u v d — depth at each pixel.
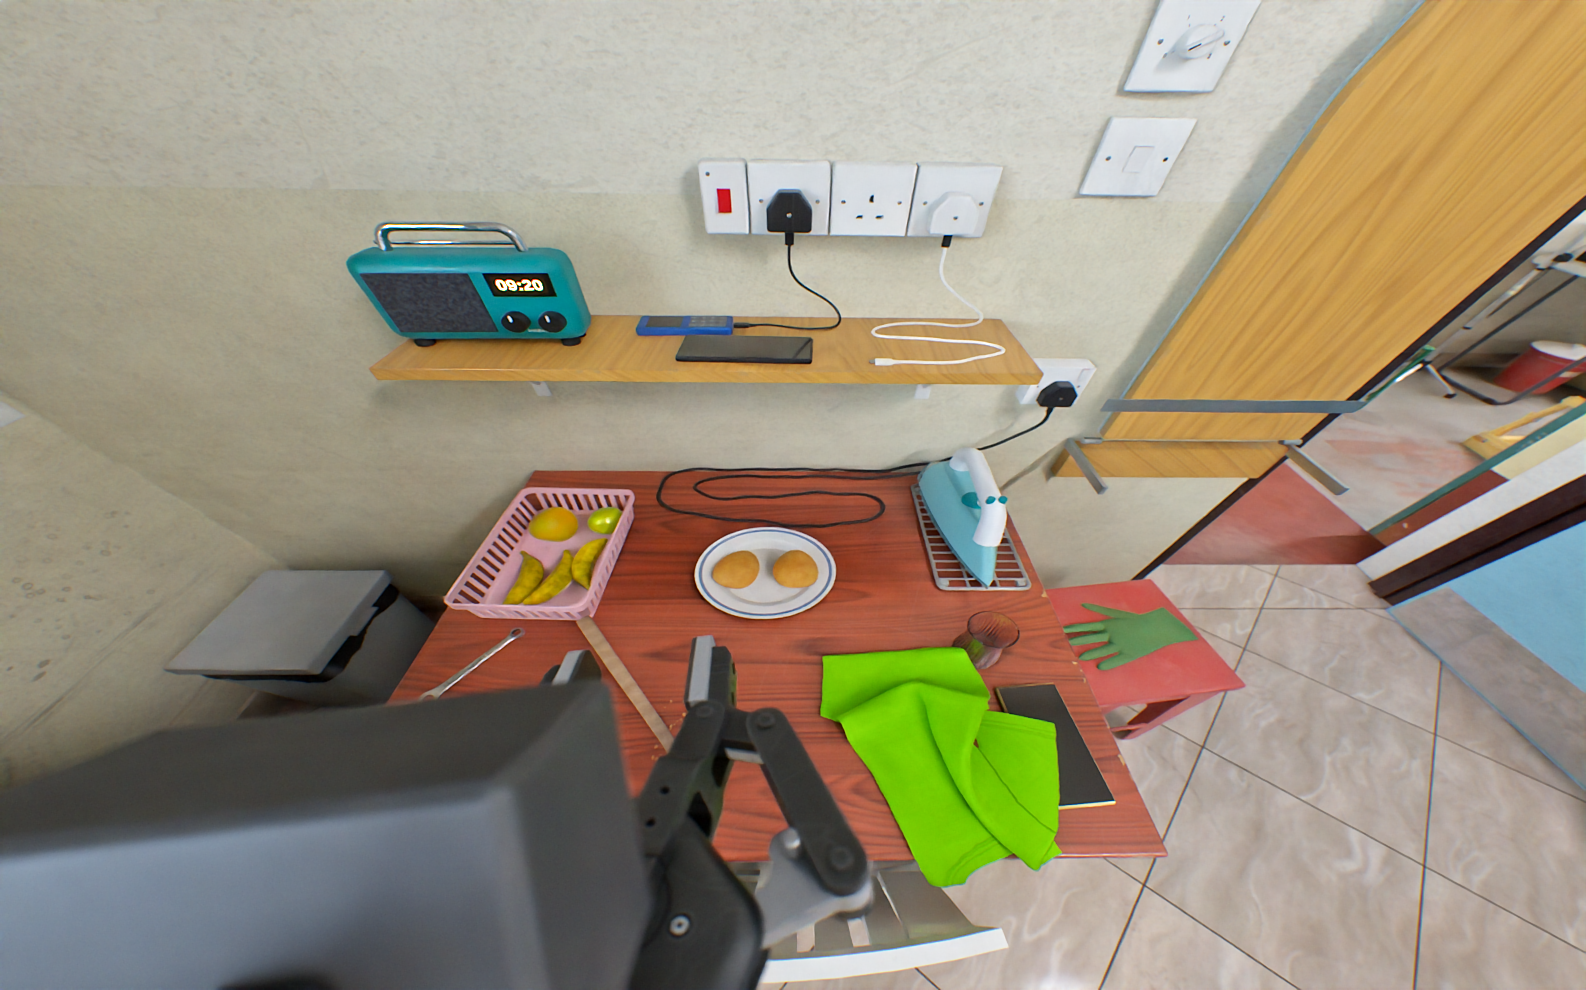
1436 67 0.483
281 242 0.645
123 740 0.992
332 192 0.599
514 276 0.563
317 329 0.748
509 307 0.594
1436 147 0.536
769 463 1.000
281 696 1.286
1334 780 1.199
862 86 0.522
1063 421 0.913
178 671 0.997
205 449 0.954
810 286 0.699
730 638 0.703
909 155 0.573
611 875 0.069
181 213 0.616
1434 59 0.478
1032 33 0.490
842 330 0.699
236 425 0.904
